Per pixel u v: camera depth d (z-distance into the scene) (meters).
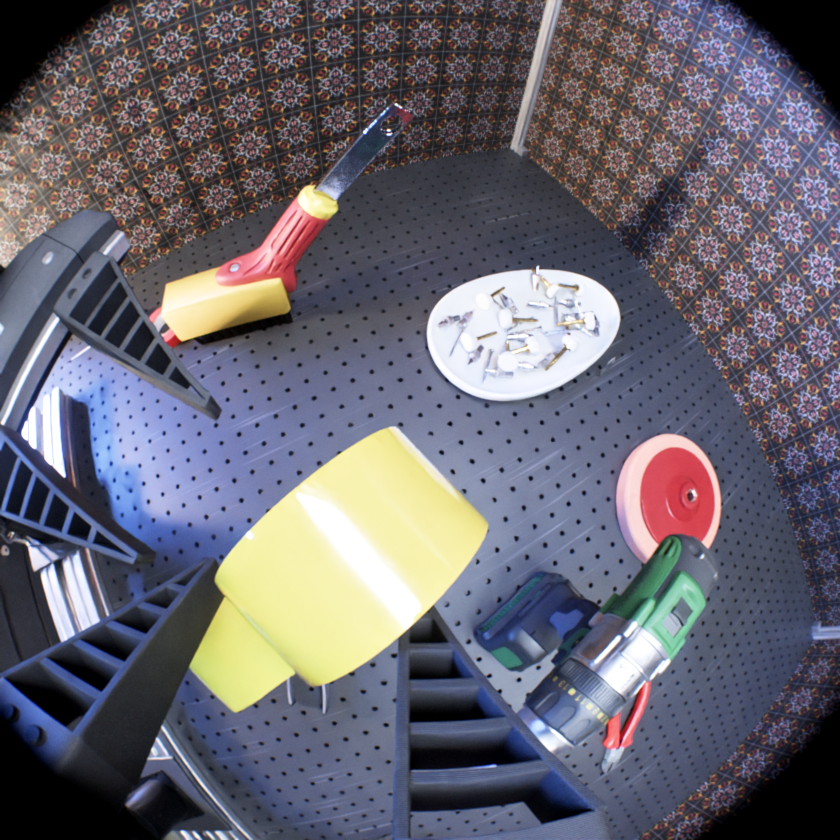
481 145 0.658
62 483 0.081
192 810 0.186
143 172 0.371
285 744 0.290
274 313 0.418
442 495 0.085
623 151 0.472
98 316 0.093
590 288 0.522
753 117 0.224
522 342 0.482
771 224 0.299
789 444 0.397
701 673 0.328
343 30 0.326
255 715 0.301
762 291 0.367
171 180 0.416
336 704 0.319
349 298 0.503
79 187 0.309
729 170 0.317
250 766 0.268
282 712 0.307
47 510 0.070
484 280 0.501
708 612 0.364
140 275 0.511
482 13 0.353
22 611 0.534
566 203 0.626
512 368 0.442
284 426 0.432
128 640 0.054
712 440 0.461
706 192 0.377
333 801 0.260
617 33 0.304
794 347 0.344
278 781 0.264
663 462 0.410
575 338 0.461
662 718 0.306
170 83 0.274
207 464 0.408
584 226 0.603
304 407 0.442
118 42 0.166
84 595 0.290
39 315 0.084
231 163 0.456
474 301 0.499
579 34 0.361
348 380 0.458
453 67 0.455
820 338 0.291
